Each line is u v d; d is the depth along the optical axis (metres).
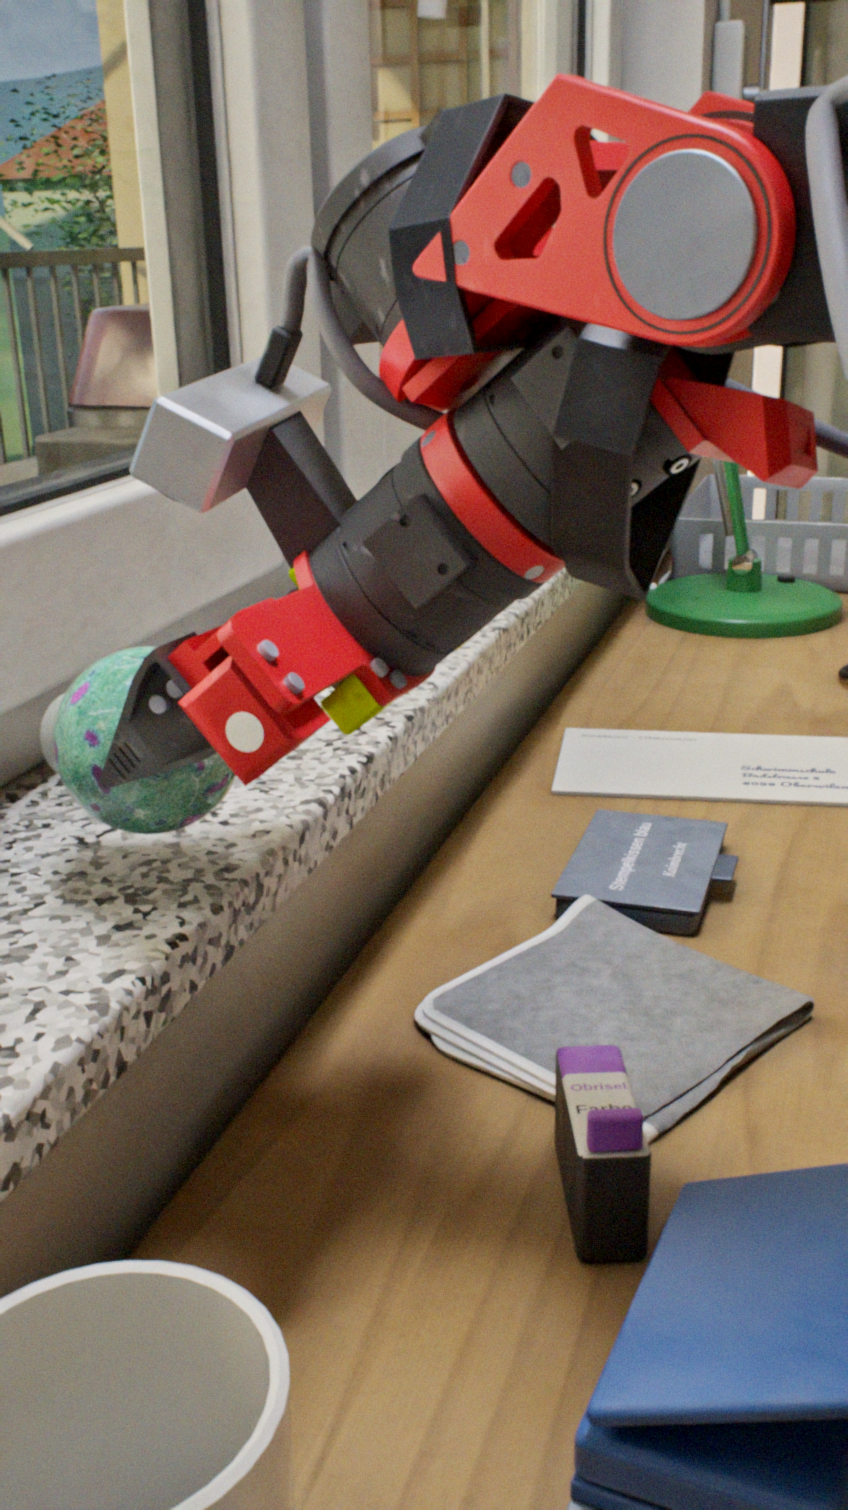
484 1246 0.475
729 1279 0.380
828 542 1.282
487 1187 0.504
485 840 0.791
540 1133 0.533
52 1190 0.455
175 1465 0.348
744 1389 0.337
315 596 0.411
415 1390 0.416
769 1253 0.384
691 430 0.360
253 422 0.396
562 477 0.375
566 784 0.859
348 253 0.399
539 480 0.382
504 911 0.708
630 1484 0.355
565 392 0.363
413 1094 0.559
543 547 0.397
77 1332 0.331
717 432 0.361
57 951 0.445
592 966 0.636
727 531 1.220
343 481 0.435
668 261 0.323
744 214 0.309
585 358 0.360
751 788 0.846
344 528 0.415
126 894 0.483
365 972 0.653
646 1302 0.386
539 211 0.354
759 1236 0.394
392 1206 0.495
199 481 0.387
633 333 0.336
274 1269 0.467
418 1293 0.454
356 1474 0.389
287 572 0.835
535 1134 0.533
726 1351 0.353
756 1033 0.576
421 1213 0.492
